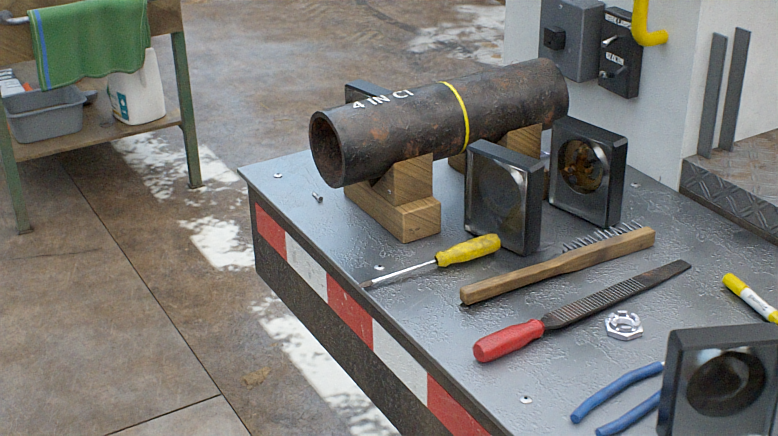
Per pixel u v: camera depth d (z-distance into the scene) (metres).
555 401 1.261
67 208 3.410
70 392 2.566
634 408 1.228
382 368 1.531
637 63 1.718
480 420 1.300
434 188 1.758
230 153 3.754
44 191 3.520
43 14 2.916
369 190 1.652
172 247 3.175
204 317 2.841
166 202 3.433
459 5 5.219
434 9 5.170
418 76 4.380
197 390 2.564
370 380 1.585
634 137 1.792
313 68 4.487
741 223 1.629
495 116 1.636
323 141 1.623
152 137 3.890
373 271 1.530
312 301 1.716
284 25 5.000
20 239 3.237
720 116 1.712
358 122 1.537
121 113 3.397
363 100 1.591
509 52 2.052
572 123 1.615
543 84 1.678
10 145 3.130
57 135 3.323
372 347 1.540
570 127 1.604
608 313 1.423
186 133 3.415
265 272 1.892
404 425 1.516
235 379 2.599
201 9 5.245
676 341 1.117
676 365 1.116
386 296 1.471
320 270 1.643
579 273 1.514
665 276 1.489
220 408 2.501
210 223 3.300
